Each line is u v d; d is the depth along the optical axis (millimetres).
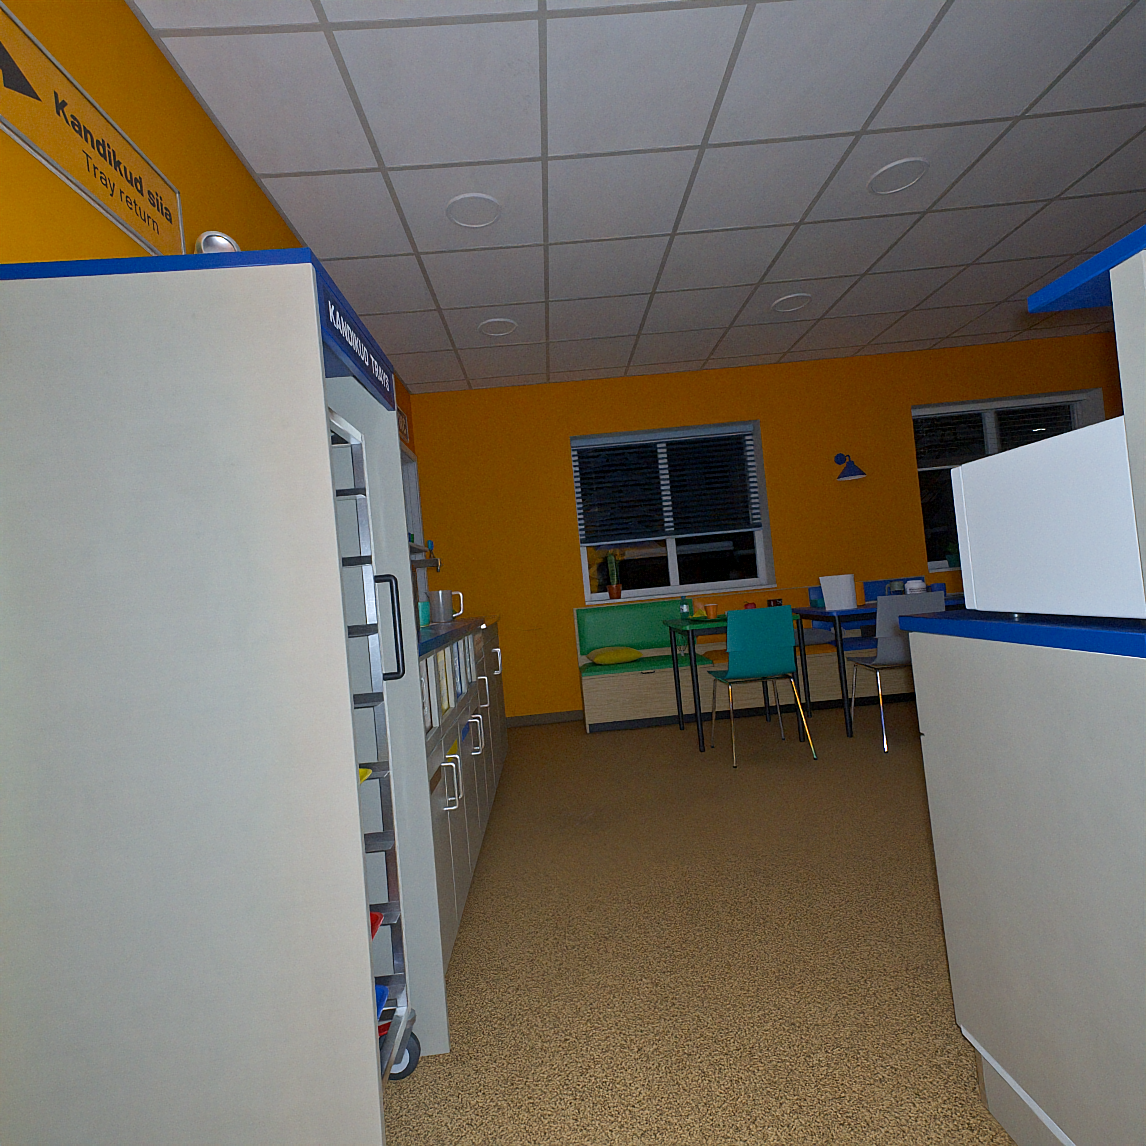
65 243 1411
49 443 1008
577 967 1783
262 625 1010
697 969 1725
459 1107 1346
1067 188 3079
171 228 1811
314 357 1025
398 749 1517
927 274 3840
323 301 1071
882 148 2634
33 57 1367
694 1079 1359
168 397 1016
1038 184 3024
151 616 1005
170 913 994
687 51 2057
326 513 1019
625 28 1953
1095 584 904
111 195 1564
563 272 3369
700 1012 1559
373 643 1459
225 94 2065
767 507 5163
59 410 1010
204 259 1024
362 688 1519
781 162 2651
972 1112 1232
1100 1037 945
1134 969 874
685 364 4993
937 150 2687
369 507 1483
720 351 4781
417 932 1507
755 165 2652
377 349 1417
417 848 1512
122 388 1014
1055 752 965
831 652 4604
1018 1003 1110
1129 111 2593
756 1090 1318
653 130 2389
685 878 2241
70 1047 984
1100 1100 960
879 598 3496
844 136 2529
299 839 1003
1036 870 1031
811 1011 1530
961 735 1182
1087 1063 976
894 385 5205
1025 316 4717
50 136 1386
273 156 2349
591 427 5117
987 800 1130
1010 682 1043
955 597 3970
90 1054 984
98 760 997
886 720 4173
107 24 1656
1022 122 2577
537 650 5051
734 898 2076
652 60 2078
